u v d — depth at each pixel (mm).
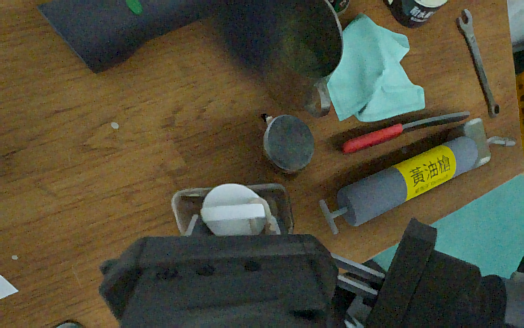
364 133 349
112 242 258
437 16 359
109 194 250
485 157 382
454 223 1510
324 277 149
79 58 223
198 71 259
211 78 265
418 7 309
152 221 268
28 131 219
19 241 230
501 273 1804
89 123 234
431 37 362
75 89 226
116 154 246
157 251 110
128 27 210
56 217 237
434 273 166
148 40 230
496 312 156
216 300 97
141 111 247
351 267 186
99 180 244
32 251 235
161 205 269
